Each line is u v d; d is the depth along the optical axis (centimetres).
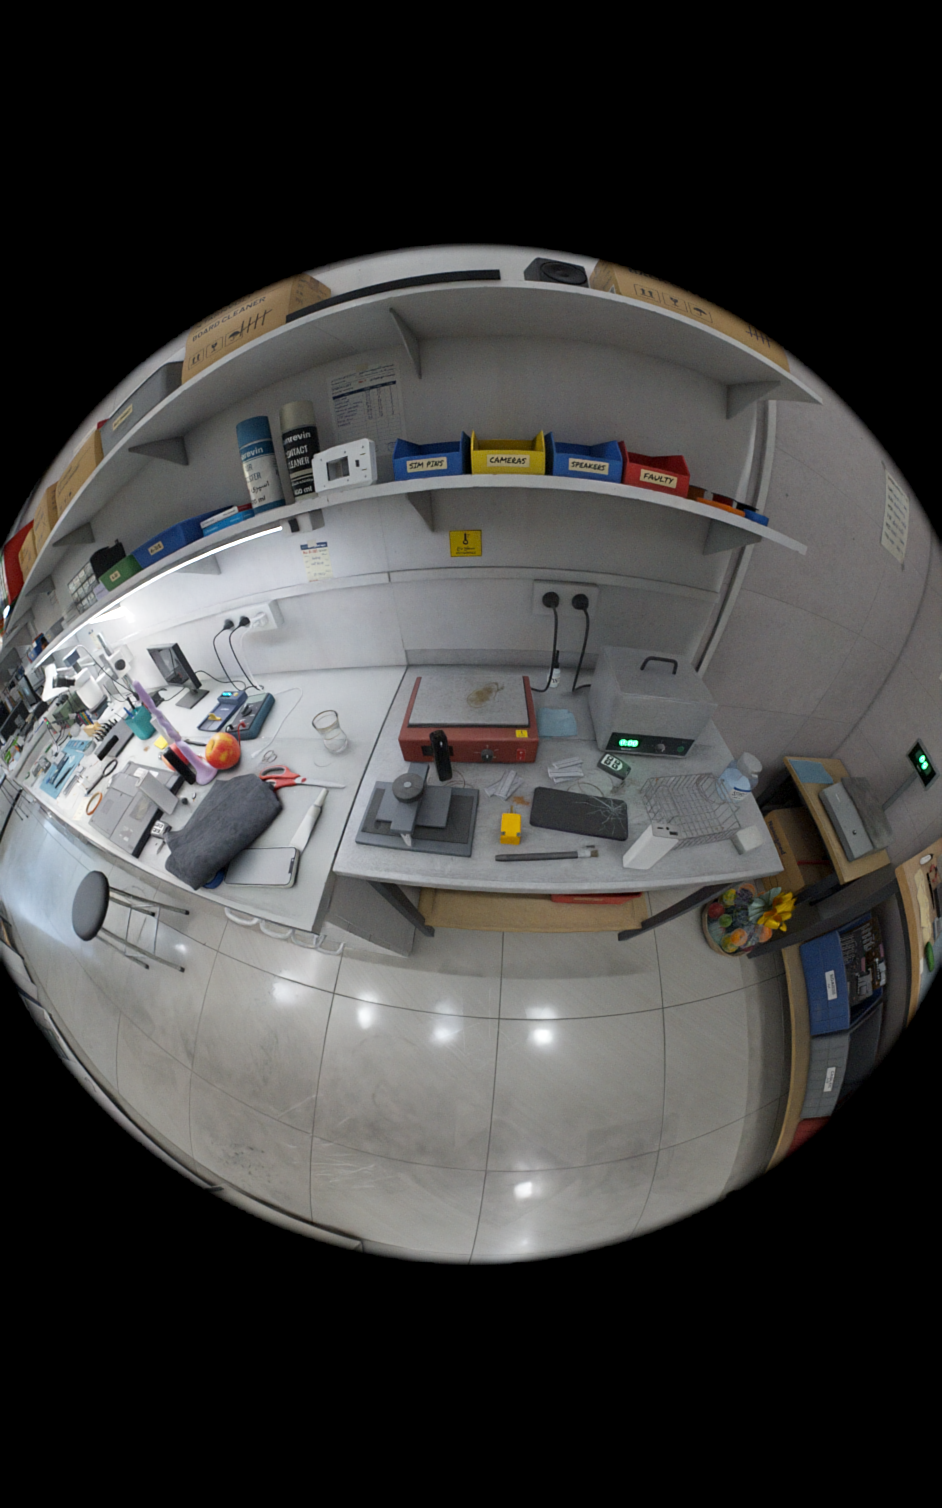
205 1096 46.0
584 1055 71.1
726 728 90.2
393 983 91.3
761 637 63.5
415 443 42.0
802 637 59.3
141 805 49.3
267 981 87.4
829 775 79.8
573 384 30.4
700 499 31.9
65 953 60.6
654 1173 29.6
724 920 81.2
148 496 38.7
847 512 27.4
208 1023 70.2
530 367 28.8
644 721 50.2
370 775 57.0
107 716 80.4
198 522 39.3
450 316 16.9
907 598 29.9
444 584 65.1
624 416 33.5
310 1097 58.9
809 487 29.4
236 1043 67.6
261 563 60.2
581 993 86.2
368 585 65.8
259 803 49.7
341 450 32.9
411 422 38.6
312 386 30.0
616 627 68.7
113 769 60.3
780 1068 43.7
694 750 57.9
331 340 18.3
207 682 88.0
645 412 31.7
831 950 49.4
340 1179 34.4
